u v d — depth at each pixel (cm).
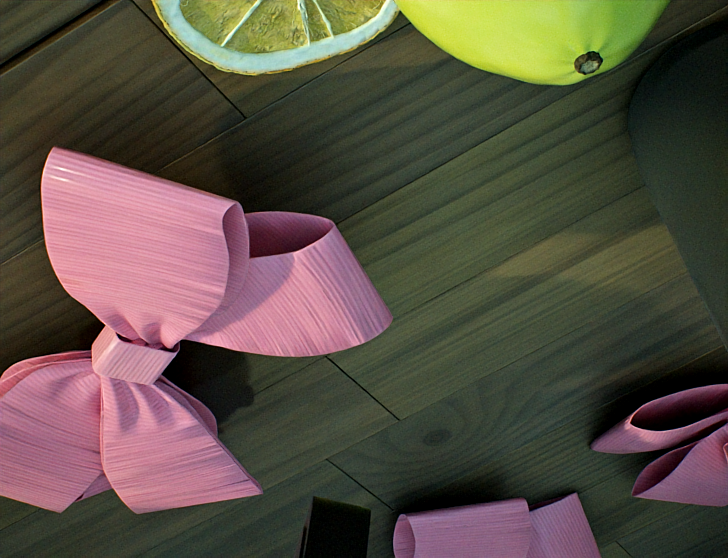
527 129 34.2
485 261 37.6
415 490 45.6
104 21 28.7
